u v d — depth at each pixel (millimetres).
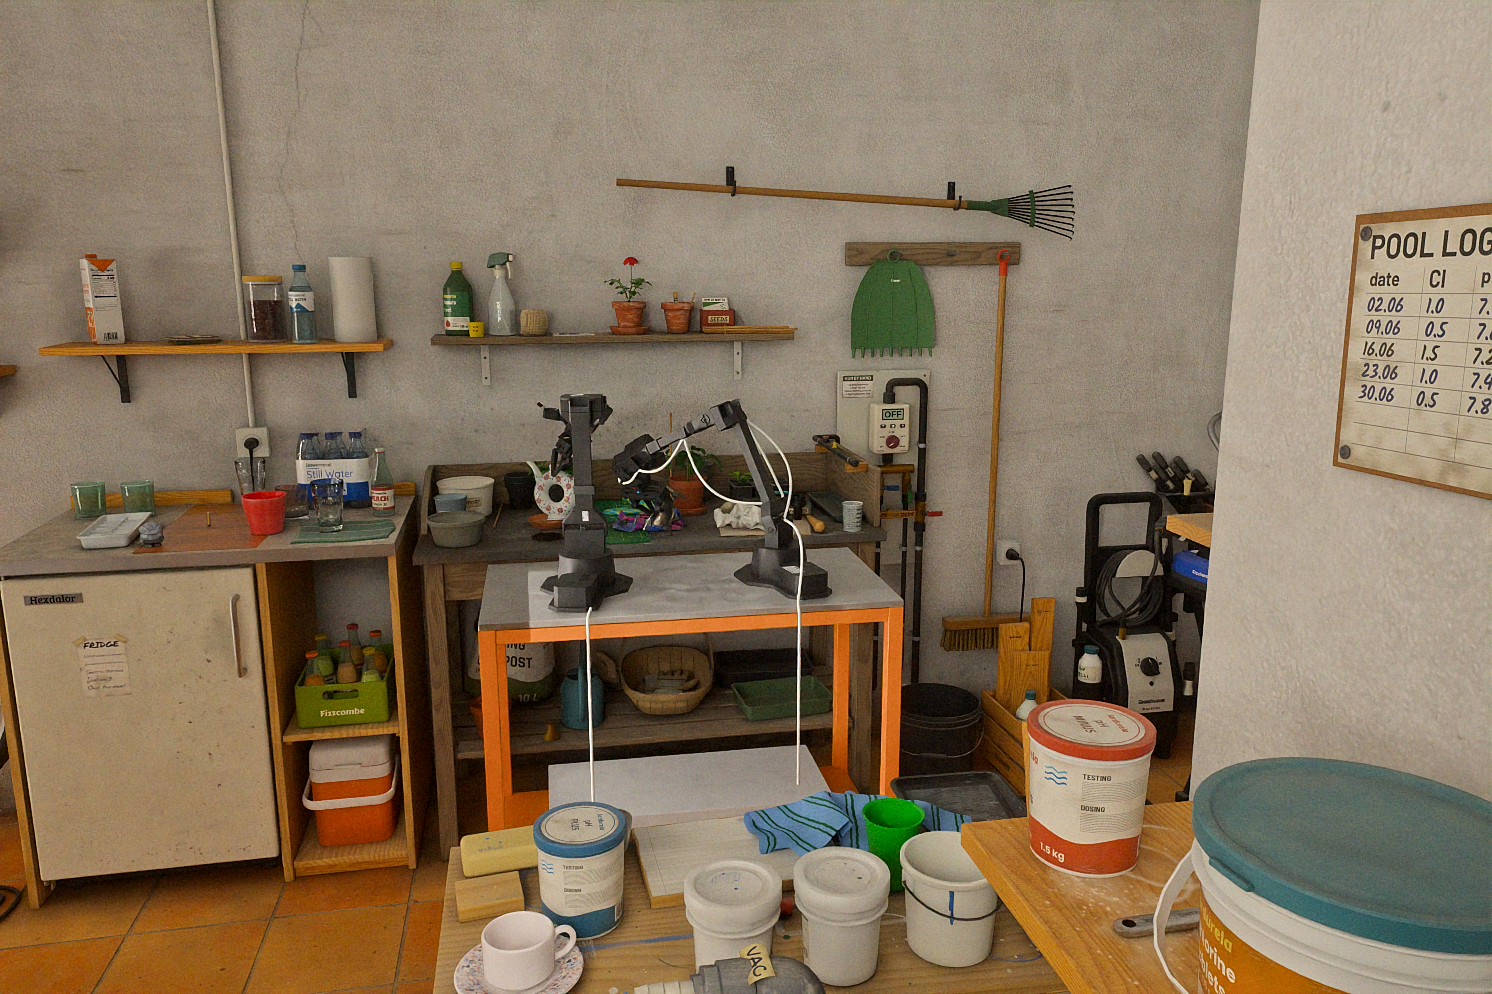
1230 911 737
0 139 2966
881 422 3505
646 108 3265
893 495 3638
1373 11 978
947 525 3723
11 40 2925
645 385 3427
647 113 3269
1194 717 3952
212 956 2616
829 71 3343
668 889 1495
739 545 2961
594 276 3332
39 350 2883
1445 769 931
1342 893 691
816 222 3429
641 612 2432
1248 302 1158
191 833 2840
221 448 3227
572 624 2393
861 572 2739
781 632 3683
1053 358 3675
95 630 2695
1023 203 3544
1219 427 3843
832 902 1287
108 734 2750
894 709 2572
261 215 3123
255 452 3216
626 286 3357
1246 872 719
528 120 3208
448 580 2873
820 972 1327
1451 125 901
